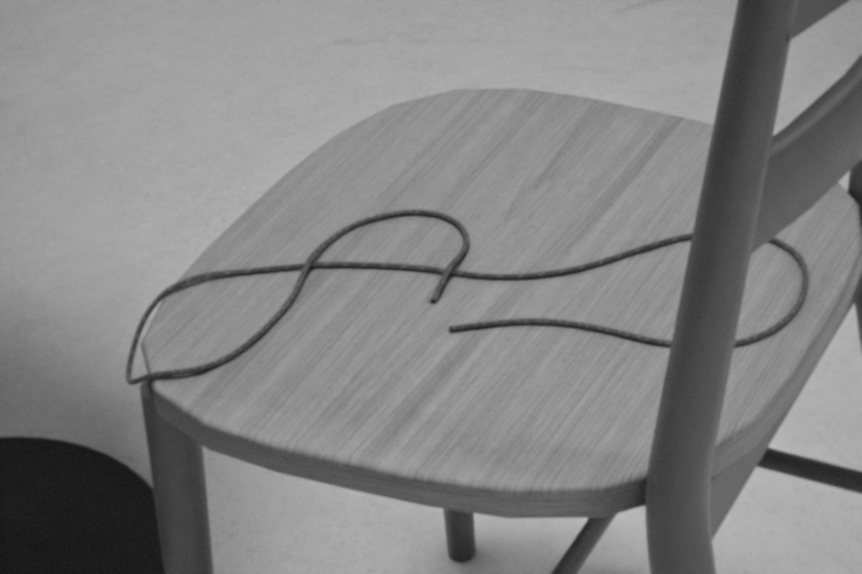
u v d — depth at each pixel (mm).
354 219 1243
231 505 1732
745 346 1087
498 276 1166
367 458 1039
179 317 1170
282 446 1058
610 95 2288
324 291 1177
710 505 1041
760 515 1650
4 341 1987
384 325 1141
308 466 1055
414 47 2444
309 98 2359
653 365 1081
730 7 2446
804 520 1639
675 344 920
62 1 2668
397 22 2508
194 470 1174
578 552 1328
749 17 794
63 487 1739
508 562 1633
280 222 1249
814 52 2325
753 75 809
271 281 1192
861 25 2370
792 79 2275
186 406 1096
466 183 1266
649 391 1062
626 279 1155
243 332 1150
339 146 1324
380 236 1223
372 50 2449
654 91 2285
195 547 1204
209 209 2165
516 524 1672
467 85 2345
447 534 1625
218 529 1707
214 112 2354
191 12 2597
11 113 2406
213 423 1081
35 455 1787
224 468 1777
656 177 1248
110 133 2337
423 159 1297
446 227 1223
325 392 1092
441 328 1132
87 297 2040
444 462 1029
